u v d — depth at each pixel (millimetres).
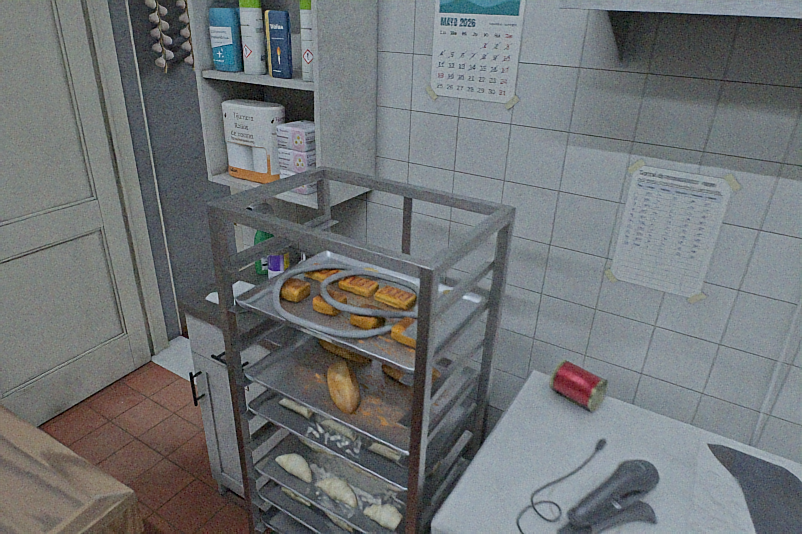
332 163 1442
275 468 1393
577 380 1317
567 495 1093
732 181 1146
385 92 1522
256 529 1470
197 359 1779
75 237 2320
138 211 2608
